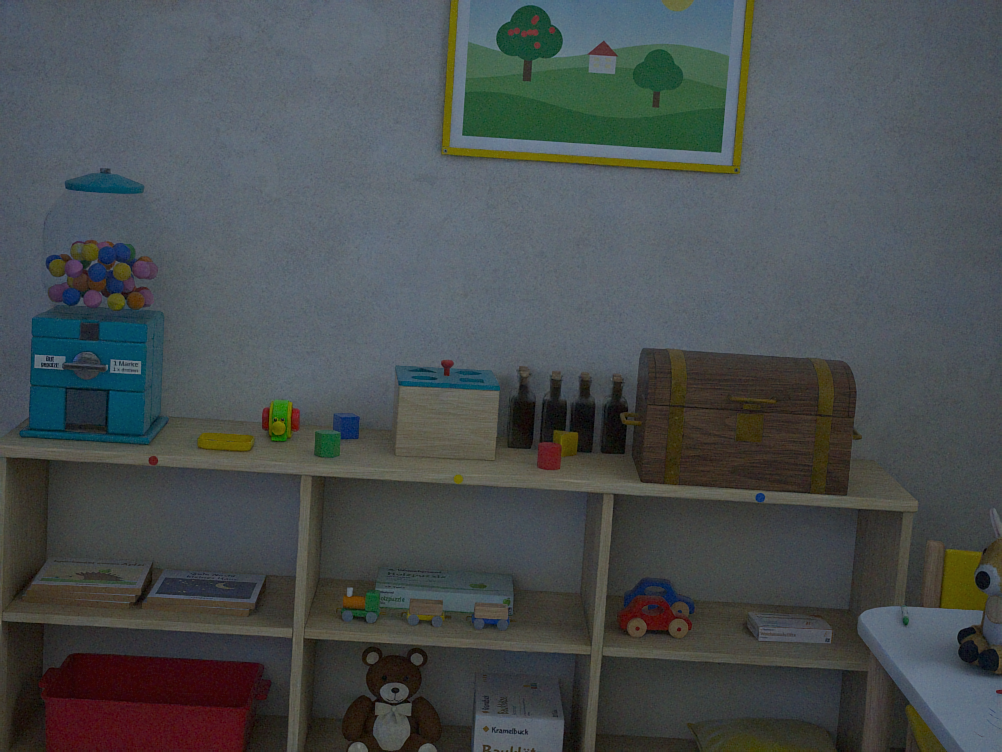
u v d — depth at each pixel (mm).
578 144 3386
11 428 3452
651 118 3382
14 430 3230
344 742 3417
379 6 3351
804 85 3387
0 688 3182
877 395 3475
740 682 3546
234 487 3471
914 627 2675
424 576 3420
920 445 3491
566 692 3542
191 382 3446
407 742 3339
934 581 3036
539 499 3486
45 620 3160
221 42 3355
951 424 3486
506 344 3447
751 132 3398
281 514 3480
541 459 3201
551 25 3354
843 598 3526
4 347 3429
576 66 3365
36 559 3400
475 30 3352
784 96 3389
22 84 3359
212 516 3478
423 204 3405
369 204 3403
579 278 3431
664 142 3389
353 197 3401
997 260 3442
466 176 3399
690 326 3449
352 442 3323
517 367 3454
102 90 3363
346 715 3331
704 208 3417
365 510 3482
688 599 3397
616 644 3205
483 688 3387
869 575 3377
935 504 3508
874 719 2741
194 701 3478
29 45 3349
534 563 3504
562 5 3349
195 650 3516
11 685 3263
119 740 3238
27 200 3390
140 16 3345
